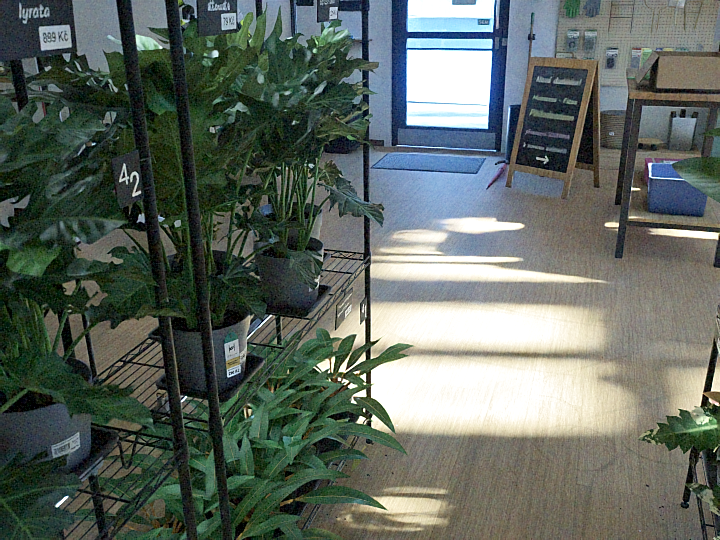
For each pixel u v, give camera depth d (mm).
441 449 2315
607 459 2255
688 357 2866
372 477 2186
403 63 6494
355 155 6436
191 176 1127
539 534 1949
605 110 5939
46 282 842
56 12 811
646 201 4097
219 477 1343
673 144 5718
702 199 3769
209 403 1284
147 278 926
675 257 3922
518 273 3731
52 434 1050
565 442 2342
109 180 1175
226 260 1343
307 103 1302
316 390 1952
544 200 5002
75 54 1510
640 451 2291
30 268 789
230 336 1319
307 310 1684
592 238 4235
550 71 5038
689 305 3332
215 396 1279
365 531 1969
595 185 5295
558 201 4975
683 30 5645
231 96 1624
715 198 1321
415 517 2018
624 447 2312
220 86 1288
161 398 1396
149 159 1012
